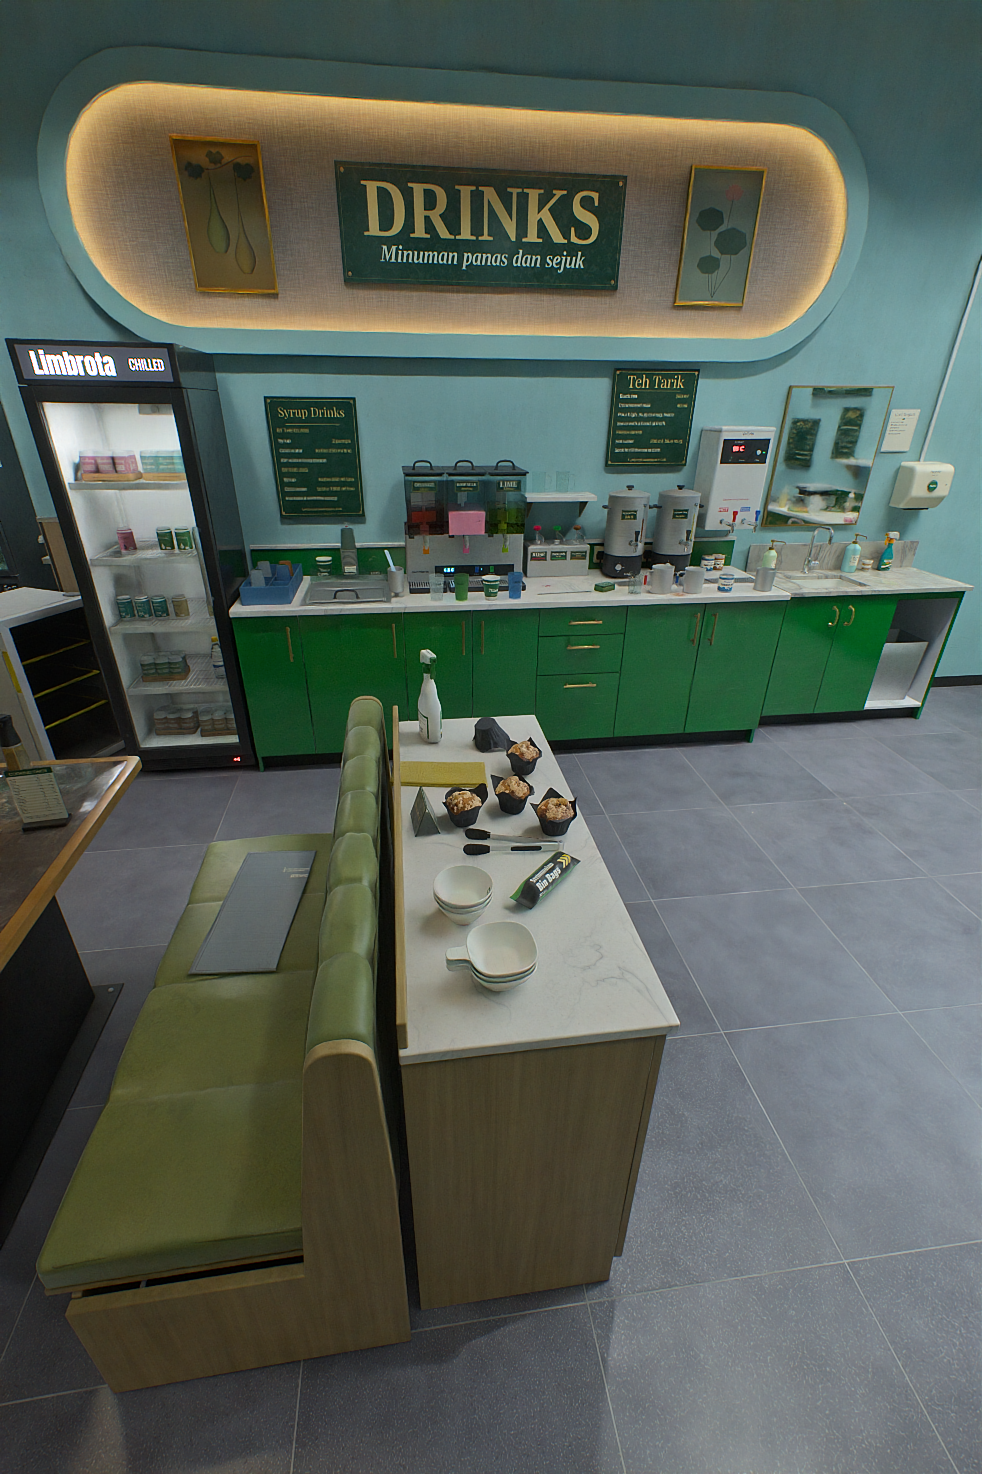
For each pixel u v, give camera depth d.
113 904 2.477
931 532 3.924
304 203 2.818
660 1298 1.398
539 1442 1.207
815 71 2.848
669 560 3.497
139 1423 1.228
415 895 1.292
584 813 3.049
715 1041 1.958
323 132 2.721
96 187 2.710
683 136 2.885
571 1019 1.034
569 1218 1.279
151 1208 1.155
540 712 3.401
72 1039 1.934
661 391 3.334
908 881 2.628
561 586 3.369
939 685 4.454
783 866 2.707
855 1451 1.203
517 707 3.369
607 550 3.489
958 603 3.652
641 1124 1.163
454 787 1.541
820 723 3.938
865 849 2.816
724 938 2.337
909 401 3.548
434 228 2.896
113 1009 2.049
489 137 2.798
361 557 3.526
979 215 3.185
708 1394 1.266
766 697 3.752
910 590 3.527
